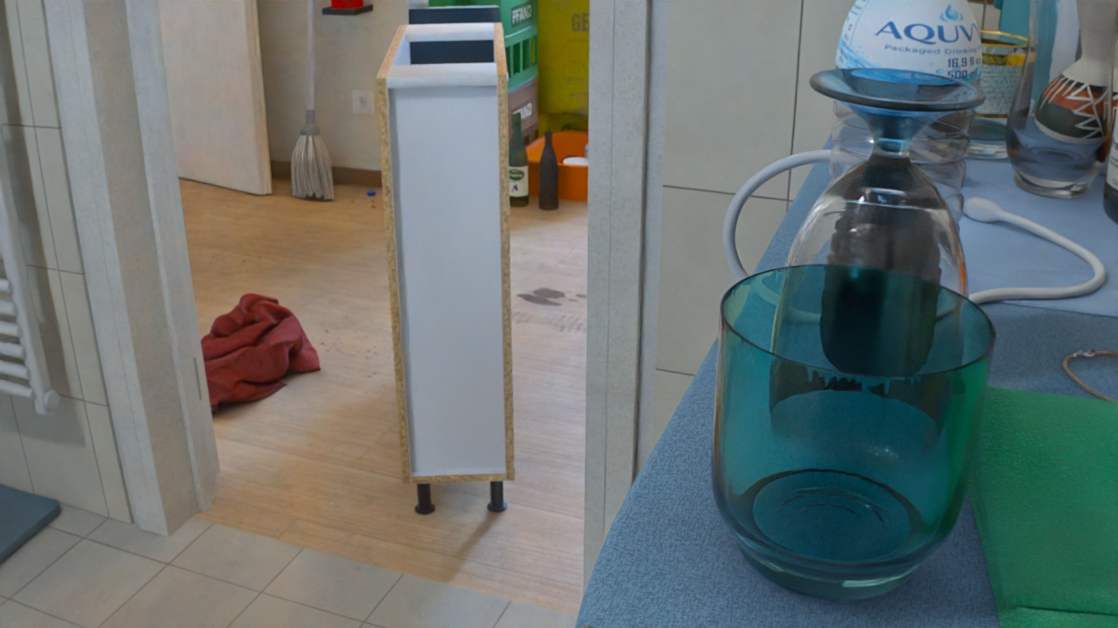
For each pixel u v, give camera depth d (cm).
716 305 137.6
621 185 135.1
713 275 136.1
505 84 165.6
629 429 148.8
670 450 44.3
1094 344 53.3
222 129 375.0
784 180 128.0
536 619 174.6
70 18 155.6
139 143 171.3
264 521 199.0
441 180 173.0
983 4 111.9
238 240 336.3
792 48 121.4
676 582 36.5
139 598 177.6
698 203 133.0
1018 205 73.7
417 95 167.0
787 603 35.4
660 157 133.3
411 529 197.3
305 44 373.8
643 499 41.1
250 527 197.2
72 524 196.7
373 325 278.0
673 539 38.8
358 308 287.8
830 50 120.0
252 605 176.9
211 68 367.2
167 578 182.8
